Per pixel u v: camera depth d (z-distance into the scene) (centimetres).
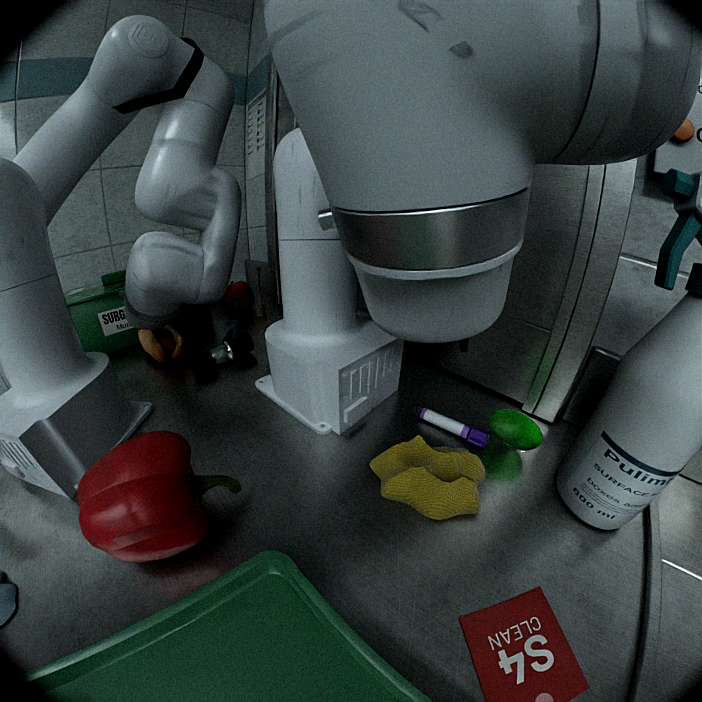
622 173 13.0
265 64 40.6
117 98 12.7
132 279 19.8
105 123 15.3
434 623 9.9
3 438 9.2
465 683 6.8
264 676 6.8
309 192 17.9
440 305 10.2
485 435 21.9
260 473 19.1
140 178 17.4
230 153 56.5
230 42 38.1
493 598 10.8
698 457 14.1
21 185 7.8
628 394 11.8
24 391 11.6
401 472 17.8
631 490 11.2
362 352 23.1
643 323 17.9
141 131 37.8
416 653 8.5
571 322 20.8
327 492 18.1
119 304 34.1
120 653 5.4
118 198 41.6
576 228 18.3
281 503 16.9
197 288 24.9
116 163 37.4
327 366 20.9
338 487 18.6
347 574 12.6
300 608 10.4
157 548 9.8
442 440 23.5
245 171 61.8
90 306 30.2
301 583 10.8
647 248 15.6
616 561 10.9
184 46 12.2
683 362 8.6
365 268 8.9
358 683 7.0
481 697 6.0
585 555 12.0
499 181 5.4
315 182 17.5
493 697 5.8
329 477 19.4
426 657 8.3
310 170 17.0
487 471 19.9
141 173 17.3
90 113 13.2
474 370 31.6
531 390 25.9
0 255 7.9
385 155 5.1
